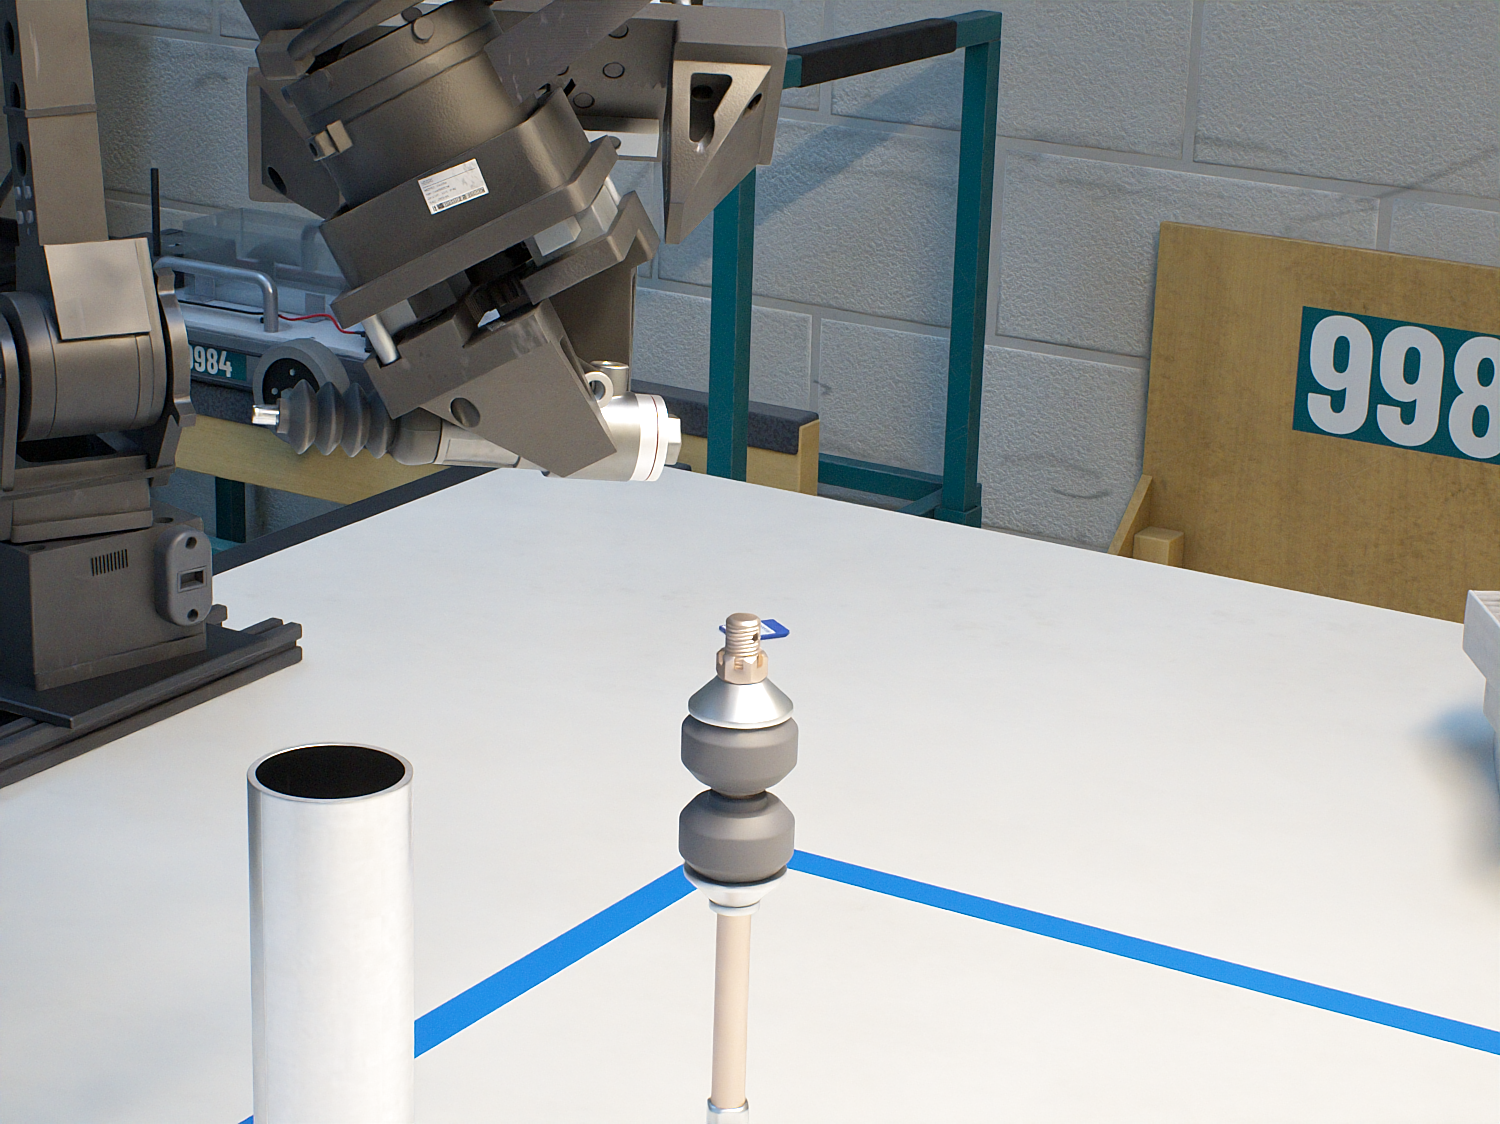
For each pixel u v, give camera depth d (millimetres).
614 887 1311
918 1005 1212
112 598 1459
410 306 783
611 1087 1138
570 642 1609
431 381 782
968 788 1432
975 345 2967
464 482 1884
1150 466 3025
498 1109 1119
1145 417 3052
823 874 1330
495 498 1854
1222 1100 1143
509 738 1474
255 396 2927
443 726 1487
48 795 1389
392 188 793
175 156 3617
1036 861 1352
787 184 3198
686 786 1423
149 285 1411
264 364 2911
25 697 1431
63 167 1399
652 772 1438
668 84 890
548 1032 1179
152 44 3593
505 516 1819
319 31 757
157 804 1383
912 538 1803
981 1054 1173
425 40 785
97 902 1280
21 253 1423
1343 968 1257
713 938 1265
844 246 3181
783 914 1290
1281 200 2923
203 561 1476
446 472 1915
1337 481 2928
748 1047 1173
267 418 805
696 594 1691
